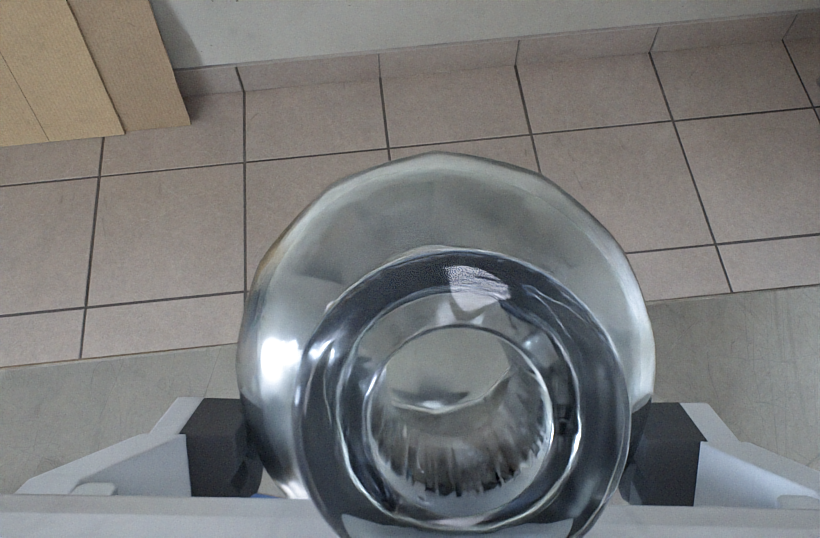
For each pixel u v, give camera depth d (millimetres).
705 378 343
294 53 1530
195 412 128
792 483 101
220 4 1400
